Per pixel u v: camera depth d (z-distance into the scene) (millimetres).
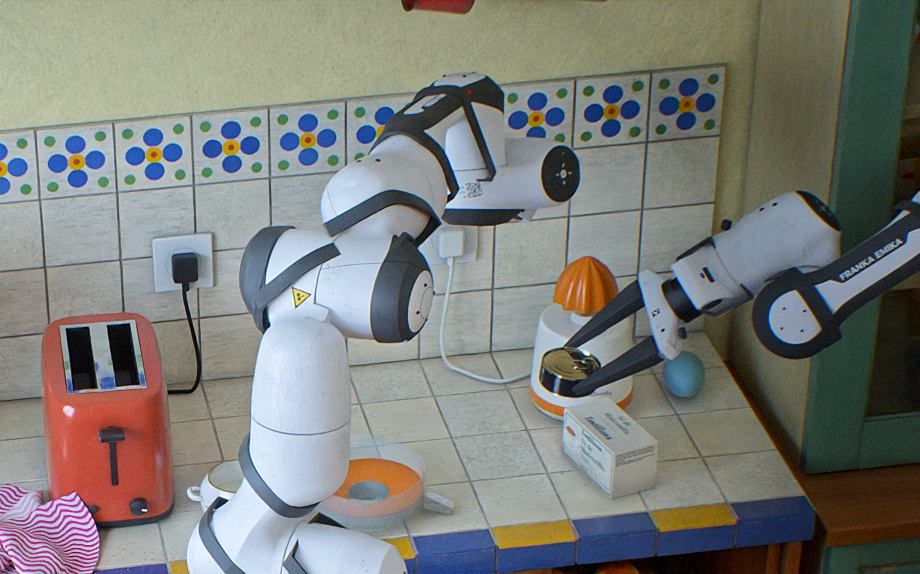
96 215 3596
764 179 3602
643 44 3568
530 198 3144
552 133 3612
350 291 2802
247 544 2892
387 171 2869
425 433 3614
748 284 3154
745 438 3565
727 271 3147
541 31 3540
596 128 3616
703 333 3811
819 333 3046
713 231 3741
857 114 3276
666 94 3601
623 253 3729
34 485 3549
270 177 3602
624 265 3740
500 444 3581
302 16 3486
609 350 3552
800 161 3450
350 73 3540
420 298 2802
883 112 3279
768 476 3483
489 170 3115
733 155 3678
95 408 3354
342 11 3489
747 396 3753
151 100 3526
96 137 3532
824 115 3342
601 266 3537
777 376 3633
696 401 3652
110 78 3502
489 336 3777
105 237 3616
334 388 2798
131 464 3393
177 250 3629
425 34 3522
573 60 3569
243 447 2884
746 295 3167
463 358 3783
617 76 3579
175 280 3628
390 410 3670
